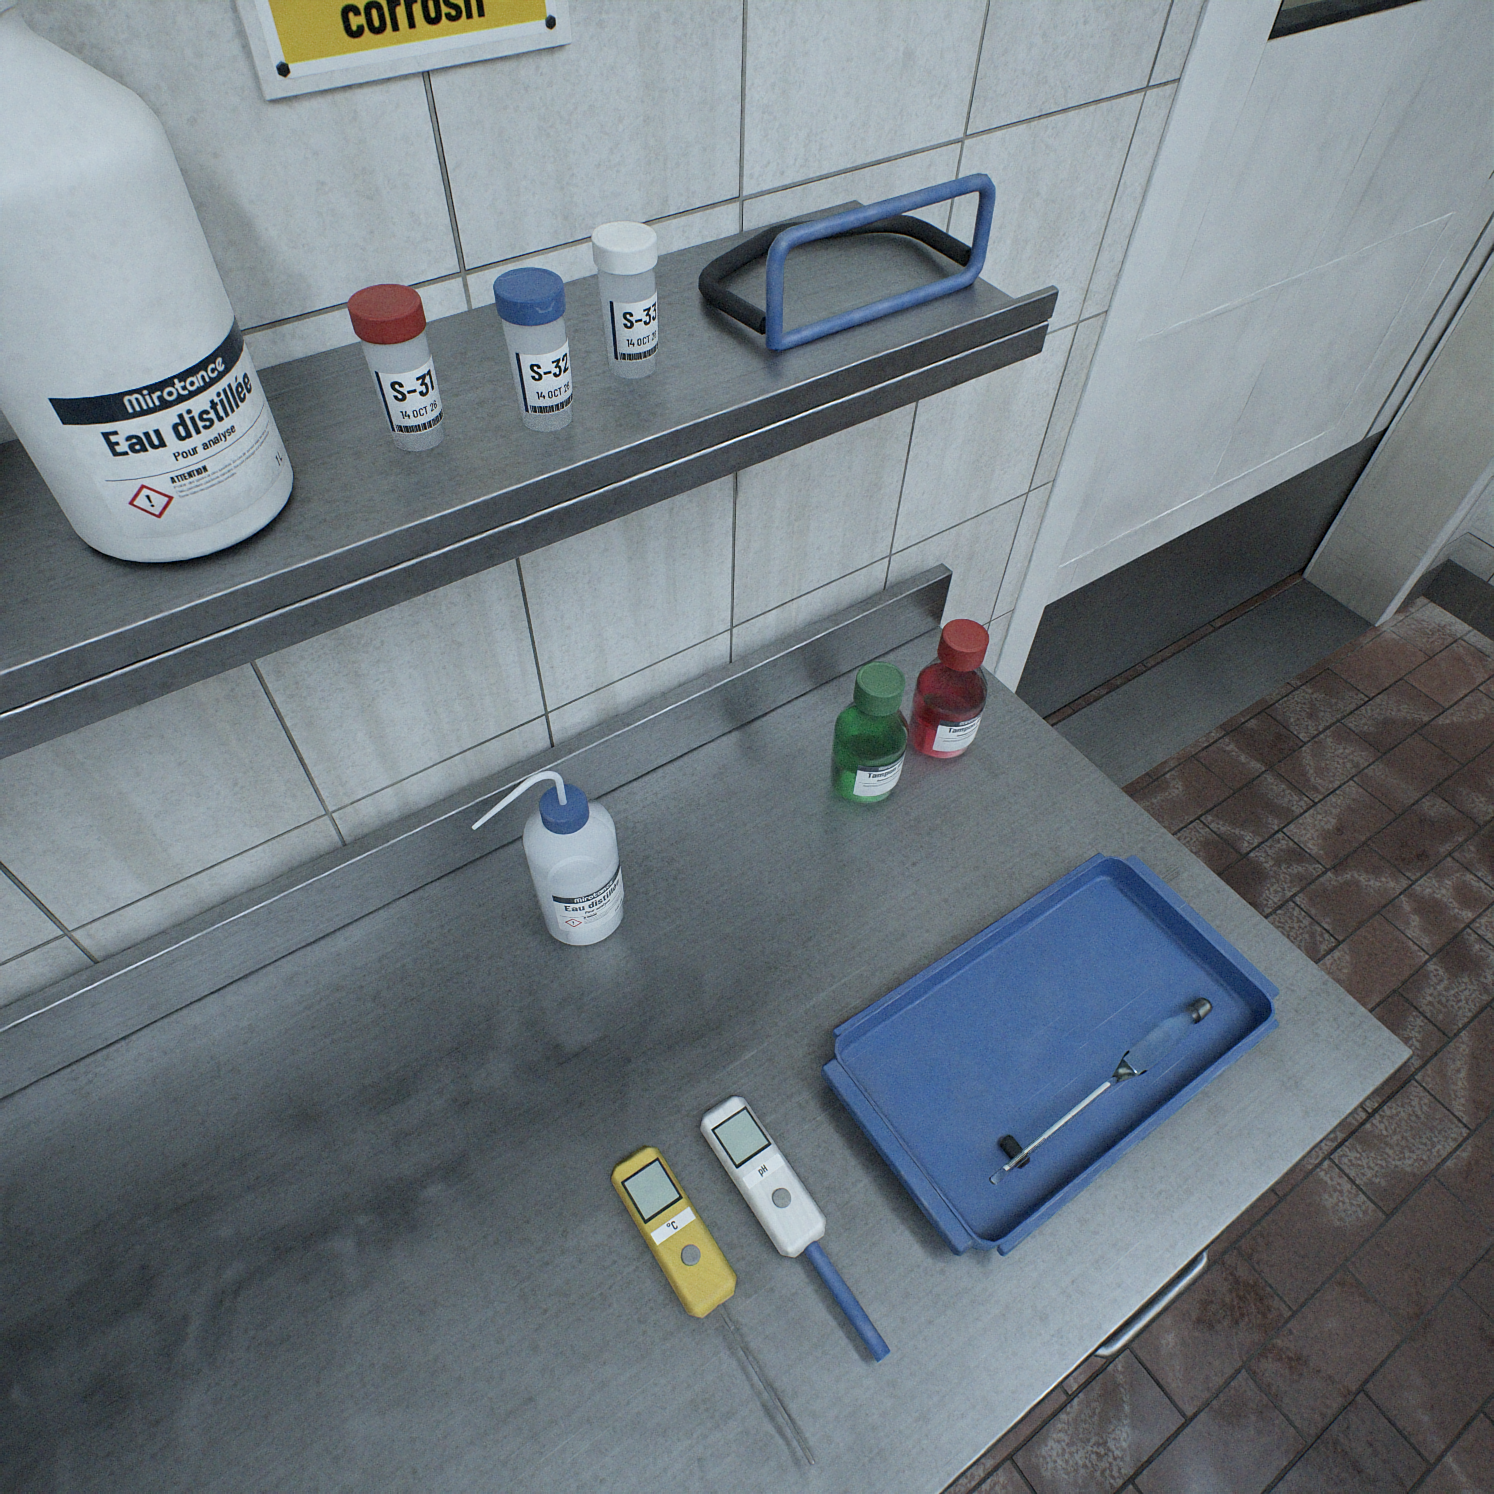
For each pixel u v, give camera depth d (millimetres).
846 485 955
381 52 508
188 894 817
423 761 872
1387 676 2389
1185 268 1432
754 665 997
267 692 731
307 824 842
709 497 860
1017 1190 771
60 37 441
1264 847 2075
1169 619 2295
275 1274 722
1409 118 1508
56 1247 728
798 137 682
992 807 998
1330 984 891
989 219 636
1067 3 736
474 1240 740
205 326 421
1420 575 2408
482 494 482
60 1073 806
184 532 461
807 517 953
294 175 527
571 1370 692
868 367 573
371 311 479
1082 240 918
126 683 438
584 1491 651
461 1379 687
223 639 451
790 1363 699
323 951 879
